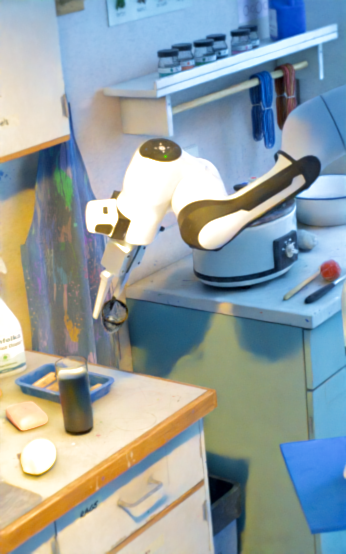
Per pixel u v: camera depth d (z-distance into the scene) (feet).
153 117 9.809
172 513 7.957
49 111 7.760
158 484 7.648
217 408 10.133
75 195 9.228
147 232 6.762
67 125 7.917
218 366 9.977
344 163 12.225
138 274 10.386
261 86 10.984
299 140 6.557
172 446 7.858
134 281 10.352
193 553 8.226
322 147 6.574
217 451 10.289
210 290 10.008
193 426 8.030
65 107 7.873
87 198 9.608
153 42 10.299
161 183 6.551
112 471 7.214
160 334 10.255
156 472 7.748
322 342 9.505
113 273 6.978
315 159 6.544
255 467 10.087
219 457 10.298
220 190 6.619
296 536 10.057
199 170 6.680
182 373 10.246
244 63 10.410
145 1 10.101
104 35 9.768
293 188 6.566
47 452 7.045
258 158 11.885
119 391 8.146
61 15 9.325
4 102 7.420
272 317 9.477
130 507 7.409
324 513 7.121
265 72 11.086
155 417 7.709
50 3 7.641
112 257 6.938
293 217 10.129
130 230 6.742
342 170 12.265
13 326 8.489
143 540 7.725
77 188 9.267
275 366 9.616
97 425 7.674
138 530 7.669
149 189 6.565
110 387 8.223
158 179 6.532
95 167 9.884
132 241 6.785
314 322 9.287
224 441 10.204
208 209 6.463
